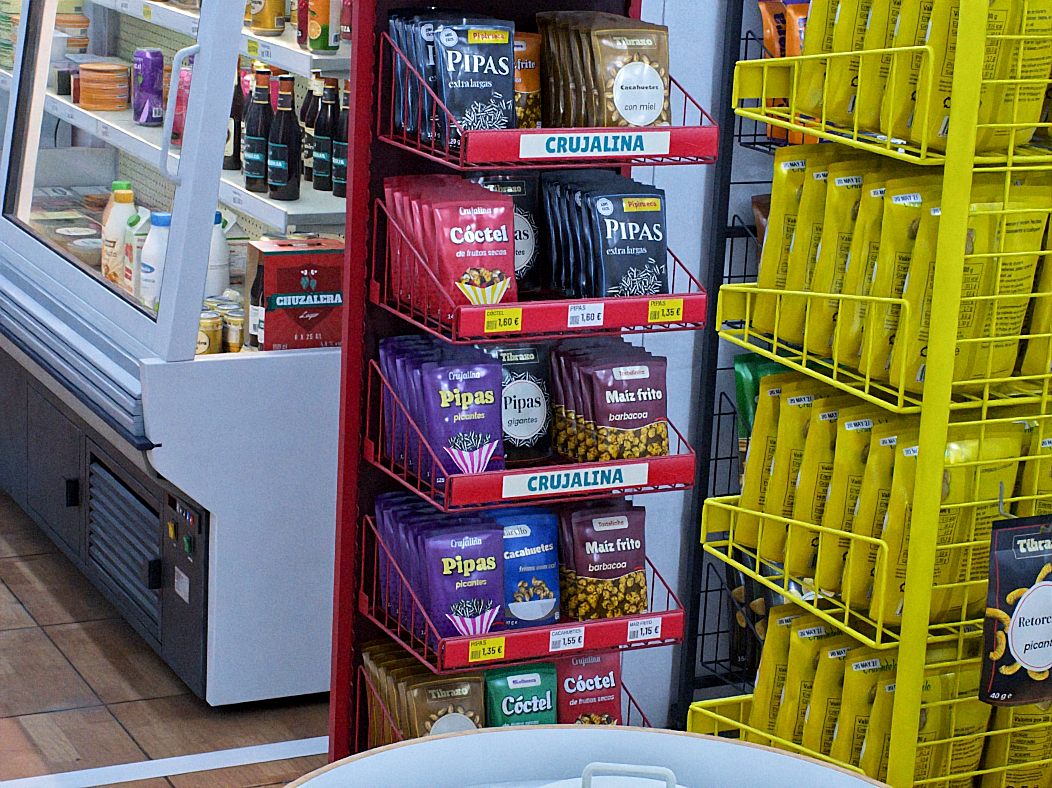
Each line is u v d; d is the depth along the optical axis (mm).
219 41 4133
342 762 1951
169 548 4578
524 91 3712
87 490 5054
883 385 2465
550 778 2057
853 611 2359
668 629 3760
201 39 4188
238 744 4355
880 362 2284
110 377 4403
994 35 2158
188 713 4485
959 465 2246
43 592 5094
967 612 2345
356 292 3731
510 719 3806
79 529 5133
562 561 3844
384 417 3816
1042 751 2403
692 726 2607
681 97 4215
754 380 4312
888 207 2229
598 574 3788
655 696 4507
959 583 2283
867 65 2254
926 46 2136
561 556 3843
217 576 4381
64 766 4220
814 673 2437
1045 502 2327
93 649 4782
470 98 3512
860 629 2458
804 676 2436
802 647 2430
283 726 4448
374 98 3674
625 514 3827
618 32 3632
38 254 4973
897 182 2227
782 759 2017
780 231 2416
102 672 4664
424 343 3742
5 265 5120
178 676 4665
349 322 3738
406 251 3654
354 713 3924
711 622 4524
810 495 2393
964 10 2103
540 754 2050
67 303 4758
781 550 2471
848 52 2245
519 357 3768
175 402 4260
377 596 3890
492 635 3616
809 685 2439
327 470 4429
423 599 3674
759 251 4257
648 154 3534
